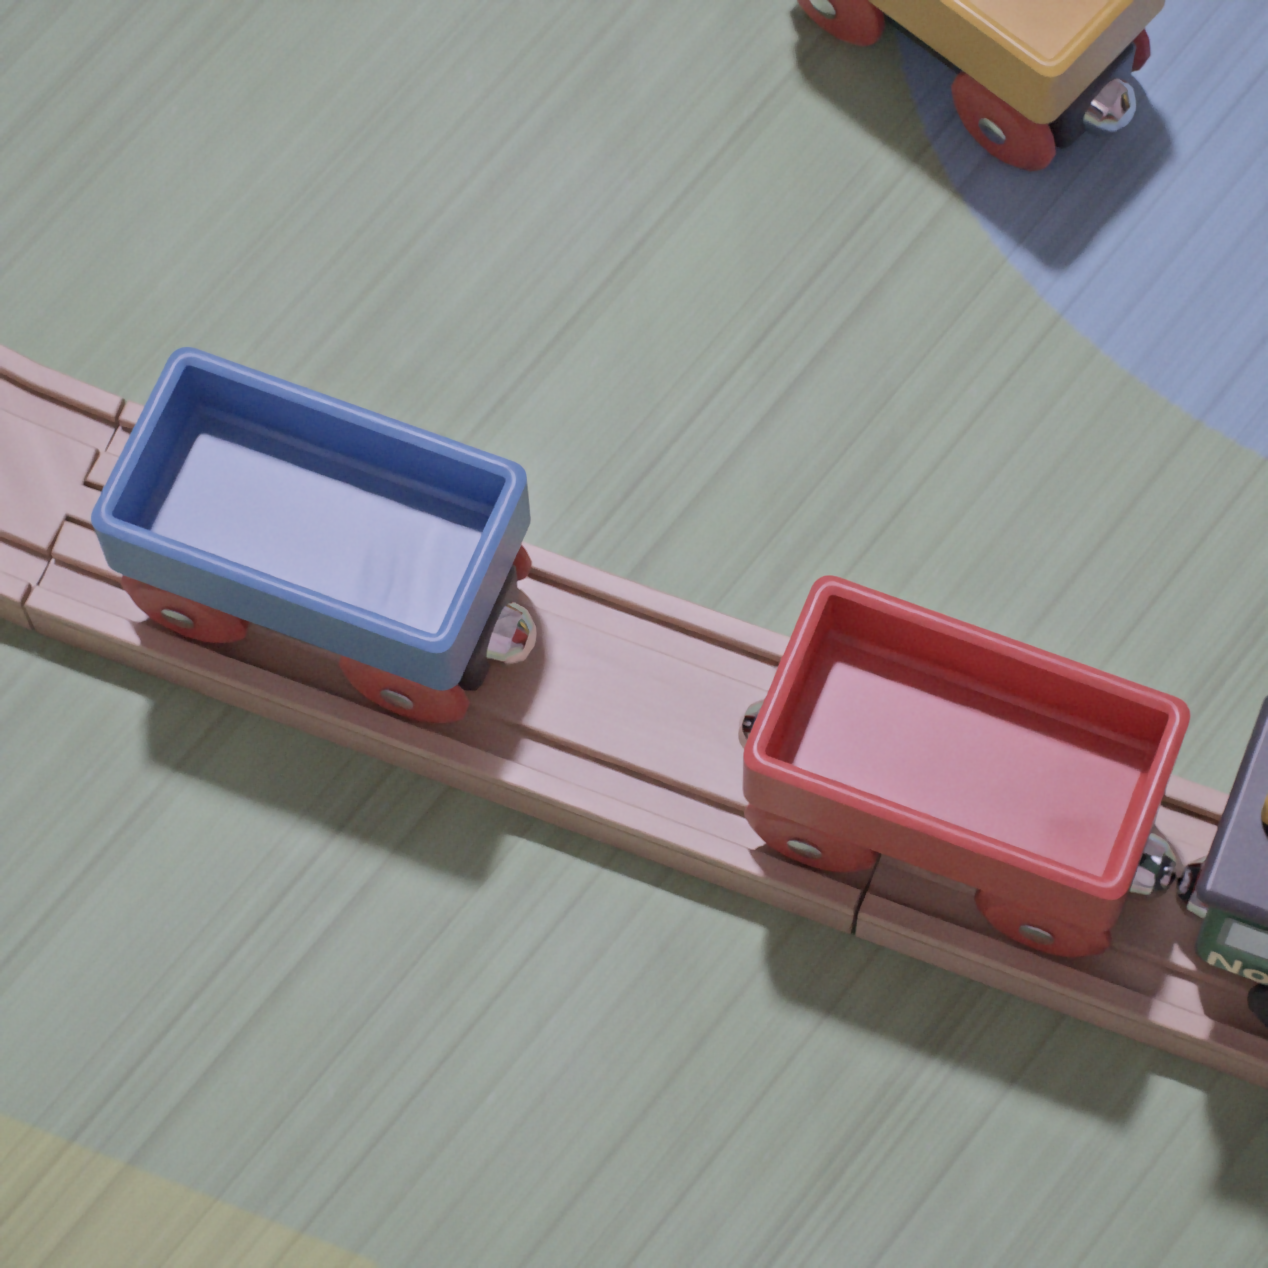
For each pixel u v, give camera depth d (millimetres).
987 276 639
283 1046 587
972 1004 588
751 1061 585
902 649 572
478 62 657
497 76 656
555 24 660
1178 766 603
